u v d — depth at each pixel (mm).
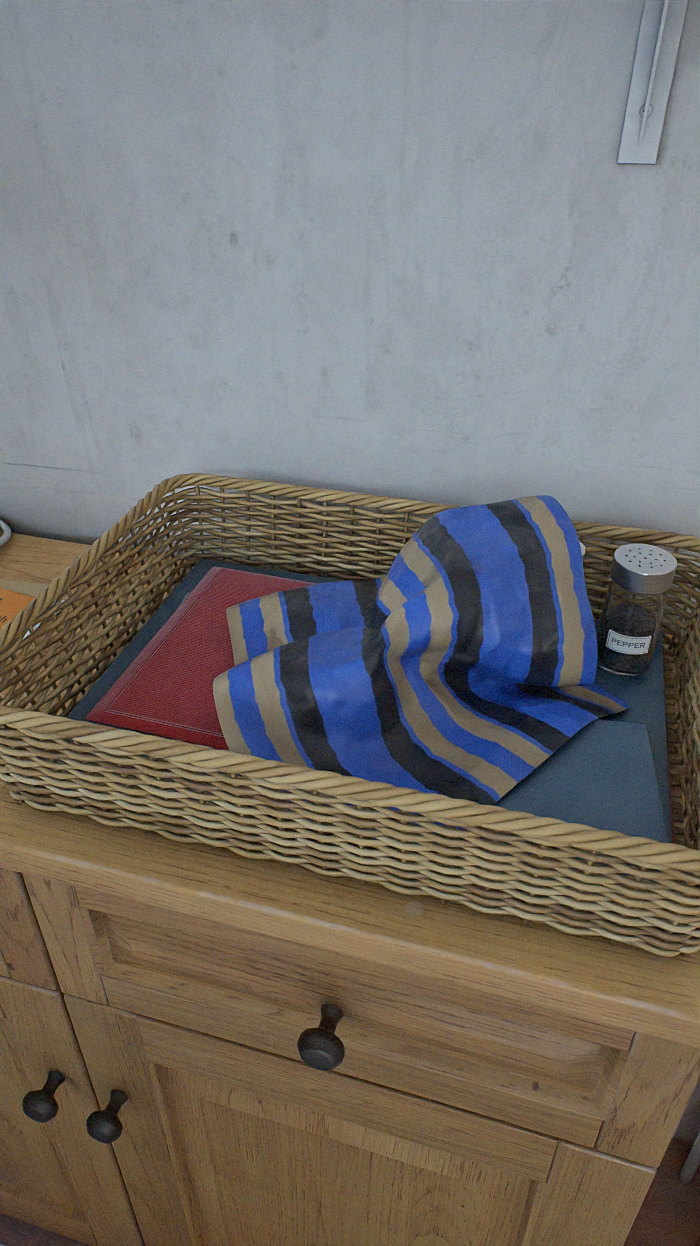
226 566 724
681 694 613
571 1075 511
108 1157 787
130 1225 875
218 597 659
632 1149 529
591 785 491
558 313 597
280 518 759
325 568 716
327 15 538
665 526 663
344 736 504
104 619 621
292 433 708
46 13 582
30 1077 736
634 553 569
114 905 541
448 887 454
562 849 405
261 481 703
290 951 514
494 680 572
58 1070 709
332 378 671
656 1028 432
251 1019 574
